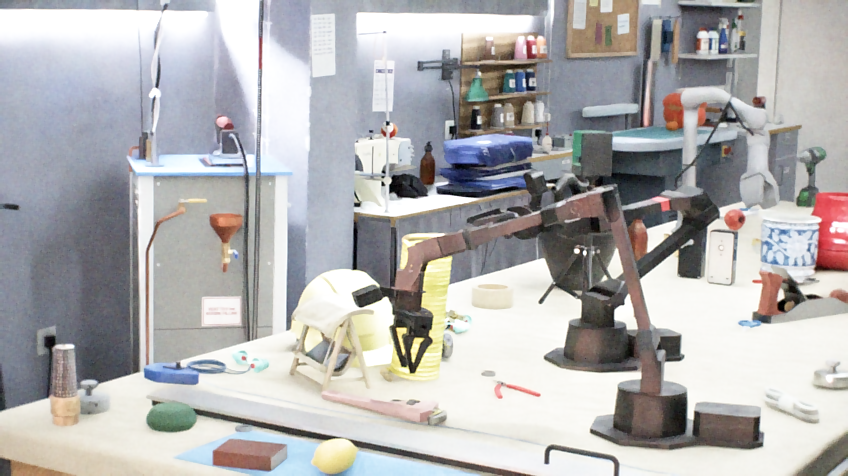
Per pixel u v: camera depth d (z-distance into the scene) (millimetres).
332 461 2410
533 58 7574
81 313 5126
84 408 2739
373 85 6513
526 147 6613
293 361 3066
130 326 5345
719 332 3600
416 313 2741
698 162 8499
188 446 2569
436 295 3021
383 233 5685
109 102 5134
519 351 3345
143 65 5260
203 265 4766
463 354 3304
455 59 6961
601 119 8540
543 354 3323
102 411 2753
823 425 2812
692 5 9355
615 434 2679
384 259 5696
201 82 5536
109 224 5198
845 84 10992
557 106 8048
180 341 4786
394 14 6510
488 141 6485
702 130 8628
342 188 5634
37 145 4870
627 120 8646
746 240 5051
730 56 9571
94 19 5030
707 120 9043
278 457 2466
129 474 2509
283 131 5469
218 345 4819
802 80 11093
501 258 6396
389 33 6578
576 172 3754
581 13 8145
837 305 3846
